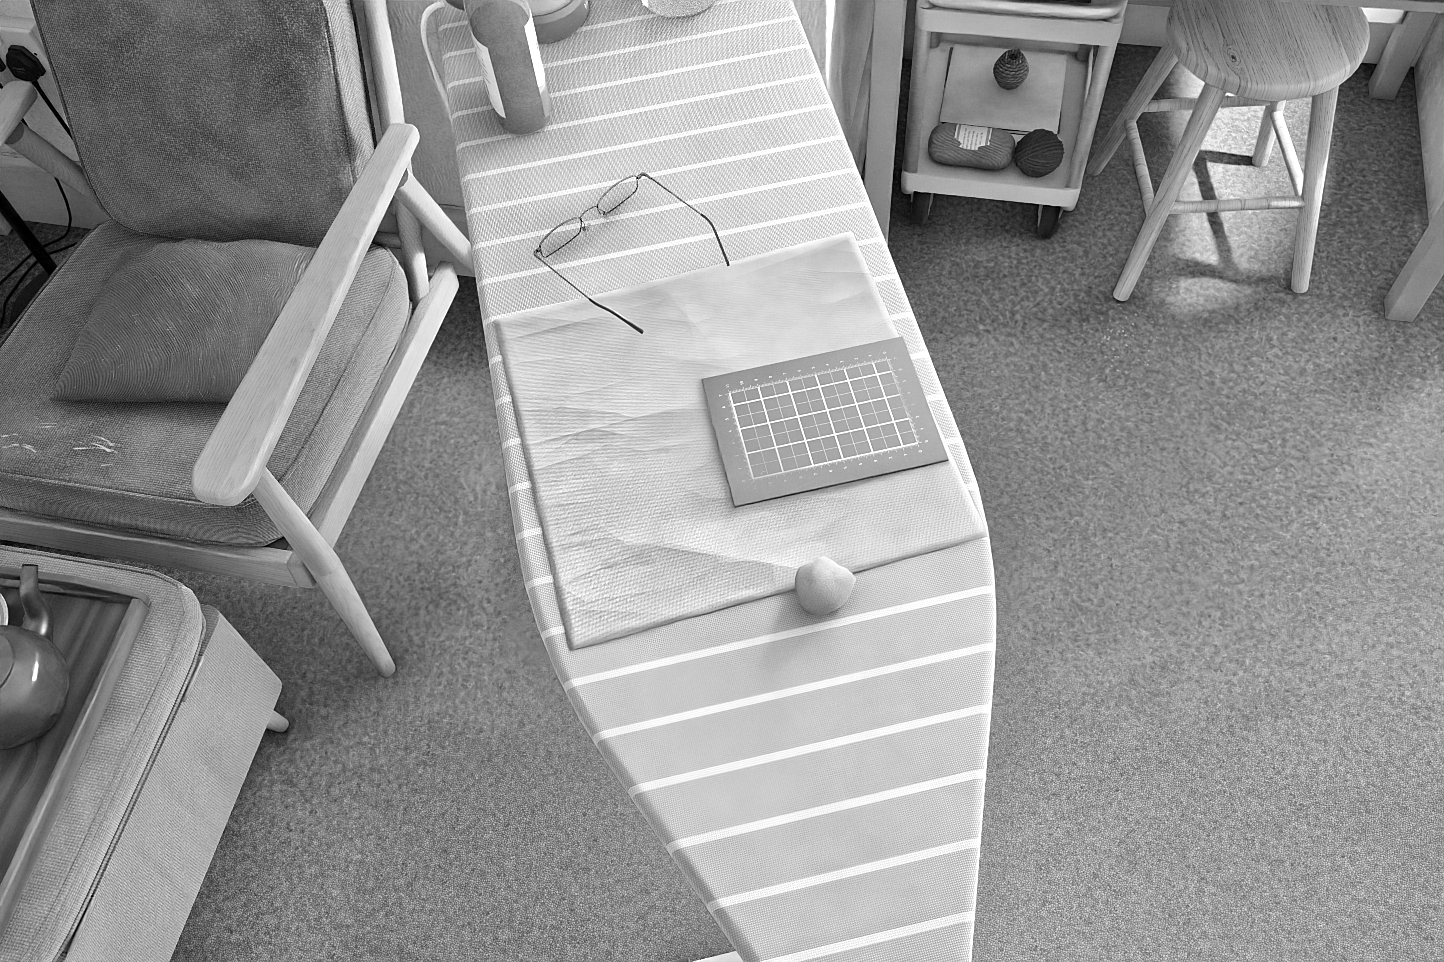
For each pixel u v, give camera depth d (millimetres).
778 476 1046
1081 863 1753
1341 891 1715
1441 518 1997
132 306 1756
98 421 1737
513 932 1749
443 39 1363
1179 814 1780
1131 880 1737
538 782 1858
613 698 956
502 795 1851
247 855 1827
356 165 1813
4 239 2496
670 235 1196
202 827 1674
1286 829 1761
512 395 1108
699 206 1214
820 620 980
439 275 2051
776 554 1011
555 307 1158
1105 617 1942
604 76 1317
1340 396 2126
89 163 1898
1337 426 2096
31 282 2413
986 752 924
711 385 1098
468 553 2066
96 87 1816
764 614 985
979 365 2203
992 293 2284
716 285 1160
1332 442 2081
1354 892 1714
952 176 2234
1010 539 2022
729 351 1120
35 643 1439
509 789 1855
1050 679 1895
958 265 2323
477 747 1891
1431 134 2362
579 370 1119
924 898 867
